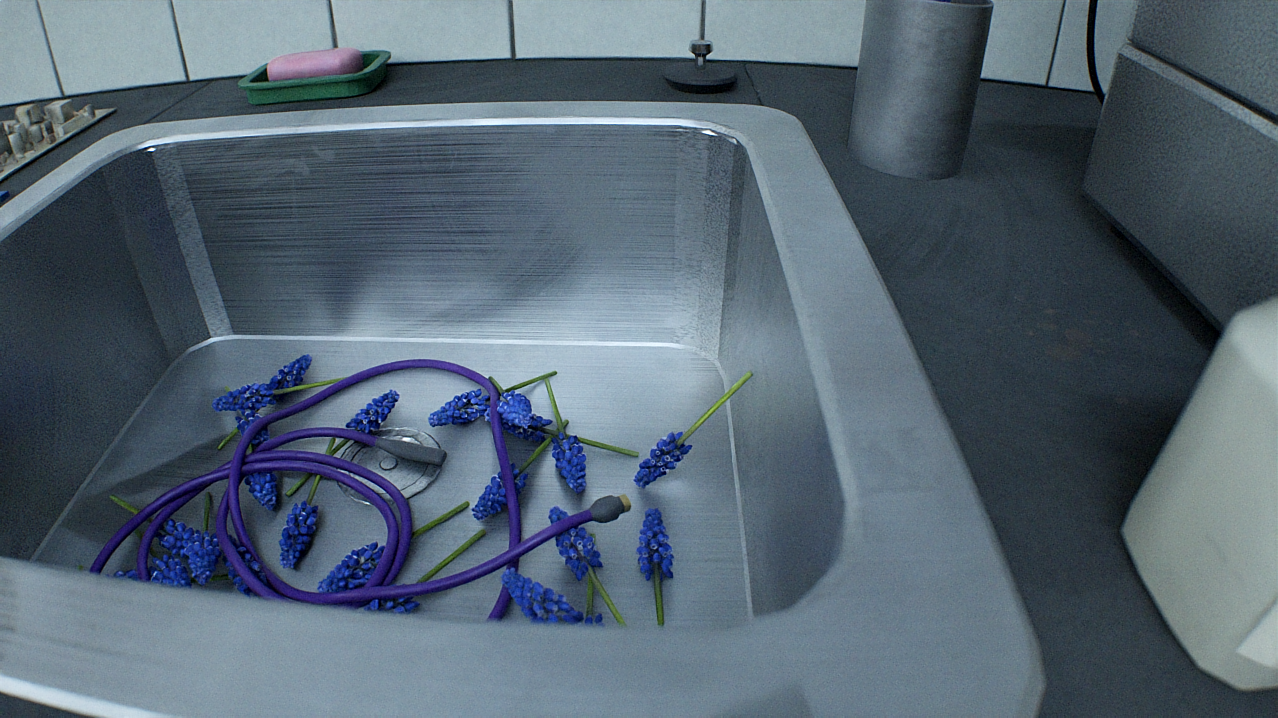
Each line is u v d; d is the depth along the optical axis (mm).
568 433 461
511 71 544
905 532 183
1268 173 211
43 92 574
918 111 359
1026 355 250
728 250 467
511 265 502
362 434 437
